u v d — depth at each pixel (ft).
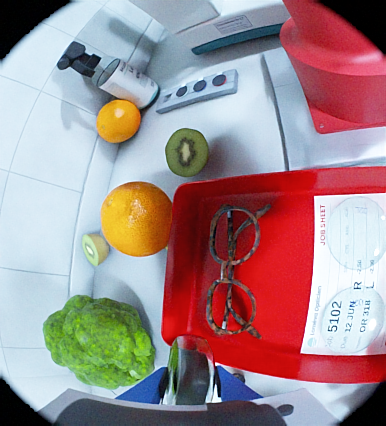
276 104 0.785
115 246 0.728
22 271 0.923
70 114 1.092
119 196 0.691
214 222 0.746
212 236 0.740
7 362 0.723
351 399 0.399
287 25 0.478
